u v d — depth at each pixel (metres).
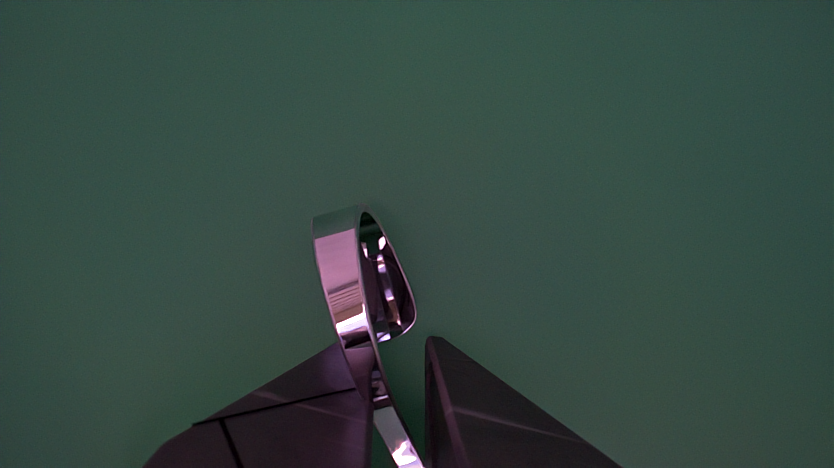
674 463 0.108
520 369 0.111
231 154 0.118
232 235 0.115
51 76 0.120
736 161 0.116
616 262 0.114
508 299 0.113
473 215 0.115
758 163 0.116
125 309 0.113
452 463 0.062
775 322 0.112
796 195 0.115
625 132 0.118
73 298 0.114
